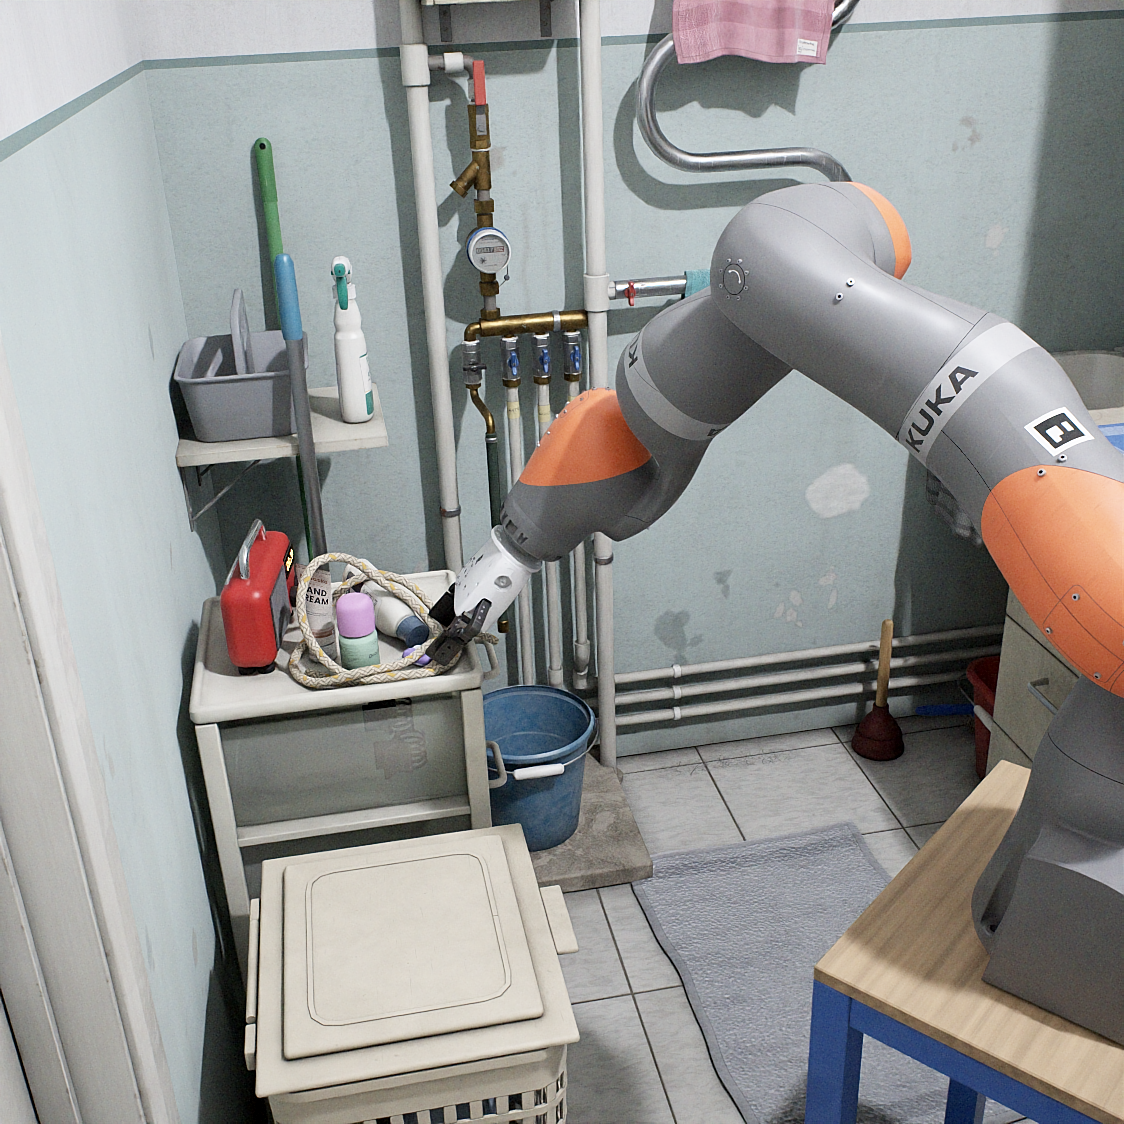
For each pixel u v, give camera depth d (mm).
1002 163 2298
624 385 1311
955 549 2621
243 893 1608
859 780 2566
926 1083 1861
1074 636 952
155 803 1330
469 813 1625
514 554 1505
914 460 2516
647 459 1446
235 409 1825
